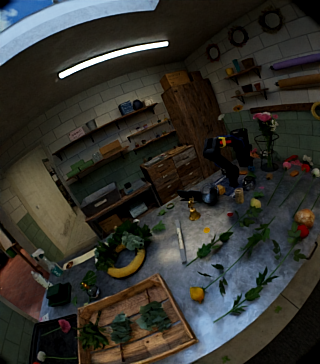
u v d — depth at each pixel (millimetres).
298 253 307
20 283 1983
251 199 652
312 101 829
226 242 566
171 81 1978
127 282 585
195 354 228
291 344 293
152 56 1725
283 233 438
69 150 2131
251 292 300
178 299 431
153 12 735
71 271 772
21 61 601
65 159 2145
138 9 668
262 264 392
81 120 2068
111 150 2132
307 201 468
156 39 1255
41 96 1325
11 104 1009
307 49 511
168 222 875
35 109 1518
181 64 2301
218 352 539
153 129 2513
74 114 2001
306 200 476
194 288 405
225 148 2558
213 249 568
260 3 493
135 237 717
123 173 2550
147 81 2223
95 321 417
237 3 589
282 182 675
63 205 3738
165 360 234
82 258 863
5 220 1505
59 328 374
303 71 724
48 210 2837
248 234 539
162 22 923
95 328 346
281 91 1136
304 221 374
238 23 939
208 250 527
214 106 2246
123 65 1700
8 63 514
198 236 675
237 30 1035
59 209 3390
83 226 3384
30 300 1501
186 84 1980
